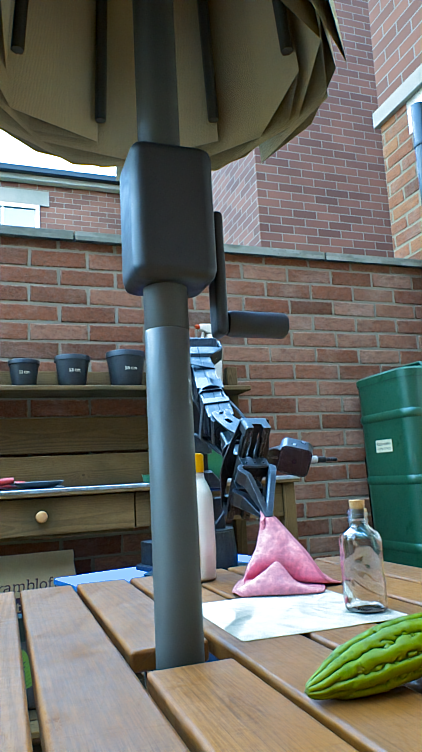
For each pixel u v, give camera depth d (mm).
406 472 2350
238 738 306
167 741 307
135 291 513
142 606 645
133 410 2397
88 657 465
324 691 341
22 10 539
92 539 2259
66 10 633
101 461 2286
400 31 3210
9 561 1908
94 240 2441
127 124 682
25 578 1865
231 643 481
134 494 1843
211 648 512
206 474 1158
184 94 673
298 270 2766
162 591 454
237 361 2586
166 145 501
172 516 460
